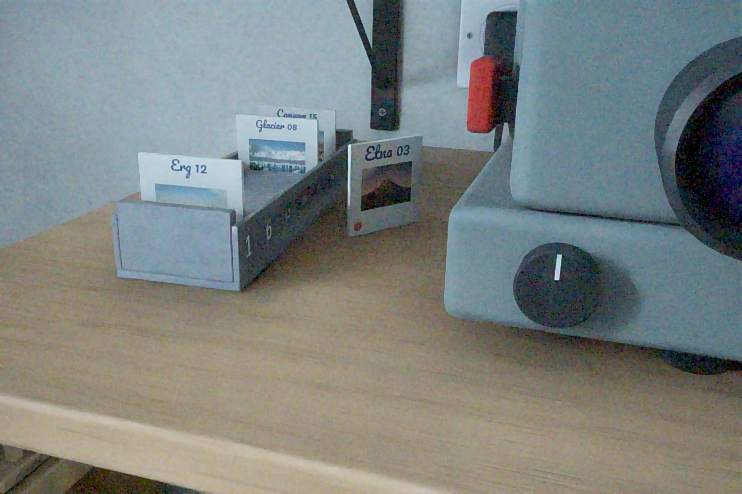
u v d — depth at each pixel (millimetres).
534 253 243
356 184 384
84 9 707
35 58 742
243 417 229
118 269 332
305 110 457
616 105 228
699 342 243
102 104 735
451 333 287
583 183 238
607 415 235
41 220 806
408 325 293
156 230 320
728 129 184
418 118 640
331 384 249
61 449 236
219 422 226
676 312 242
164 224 318
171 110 713
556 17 225
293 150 429
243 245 318
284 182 412
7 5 732
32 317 293
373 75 634
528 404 240
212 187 327
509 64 571
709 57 199
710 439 224
